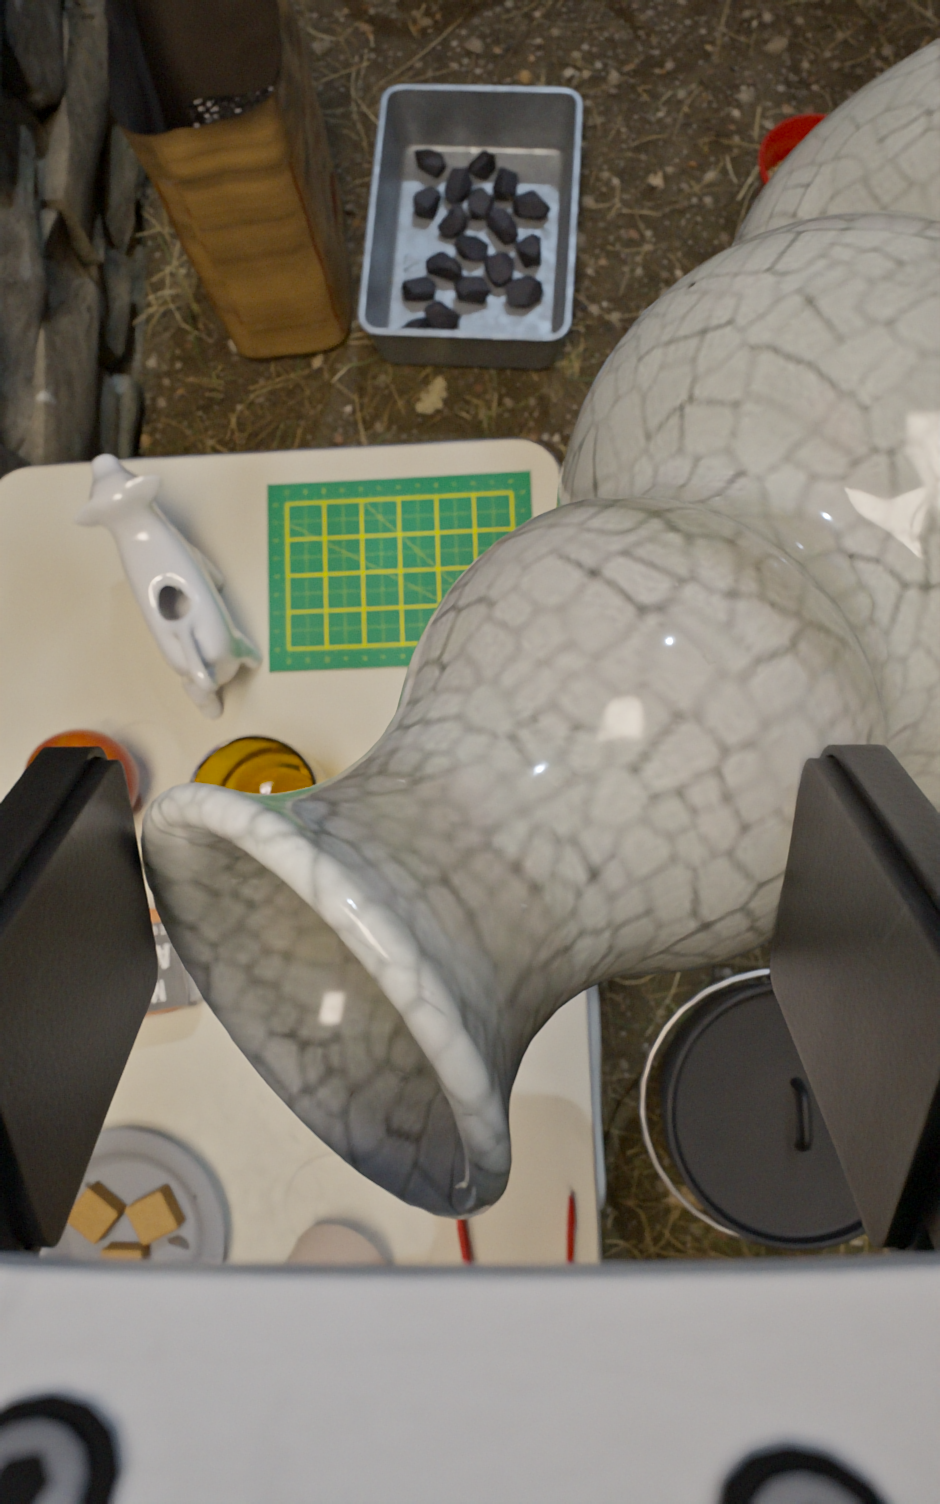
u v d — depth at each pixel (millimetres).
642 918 108
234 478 709
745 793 106
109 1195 635
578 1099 638
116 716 690
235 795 92
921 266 127
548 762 104
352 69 1375
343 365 1314
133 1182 641
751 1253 1133
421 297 1296
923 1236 81
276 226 1049
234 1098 650
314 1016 121
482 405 1290
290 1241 635
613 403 153
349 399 1307
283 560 696
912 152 173
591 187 1332
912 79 178
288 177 988
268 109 897
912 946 79
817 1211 979
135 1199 640
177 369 1327
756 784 106
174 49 1099
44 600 705
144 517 623
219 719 685
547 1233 627
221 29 1091
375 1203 636
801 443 129
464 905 94
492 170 1325
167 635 621
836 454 127
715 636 106
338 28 1385
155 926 634
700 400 138
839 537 126
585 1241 625
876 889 86
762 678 106
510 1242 628
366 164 1352
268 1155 644
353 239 1336
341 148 1361
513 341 1210
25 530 713
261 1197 640
